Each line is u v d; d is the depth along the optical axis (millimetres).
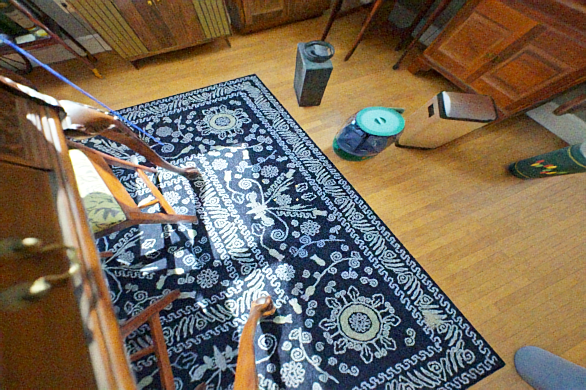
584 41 684
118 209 473
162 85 1205
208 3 1039
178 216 724
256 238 850
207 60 1293
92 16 916
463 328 728
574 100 708
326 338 715
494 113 734
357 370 680
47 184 259
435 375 676
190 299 761
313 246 838
